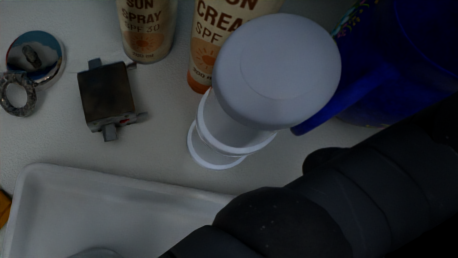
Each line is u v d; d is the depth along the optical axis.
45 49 0.316
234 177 0.288
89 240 0.305
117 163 0.308
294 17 0.148
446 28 0.226
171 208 0.289
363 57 0.197
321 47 0.142
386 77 0.186
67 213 0.311
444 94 0.180
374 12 0.187
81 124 0.318
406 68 0.177
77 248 0.306
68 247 0.308
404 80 0.184
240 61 0.148
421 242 0.059
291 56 0.141
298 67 0.141
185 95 0.301
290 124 0.150
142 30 0.255
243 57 0.147
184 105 0.301
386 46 0.180
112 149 0.310
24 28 0.337
